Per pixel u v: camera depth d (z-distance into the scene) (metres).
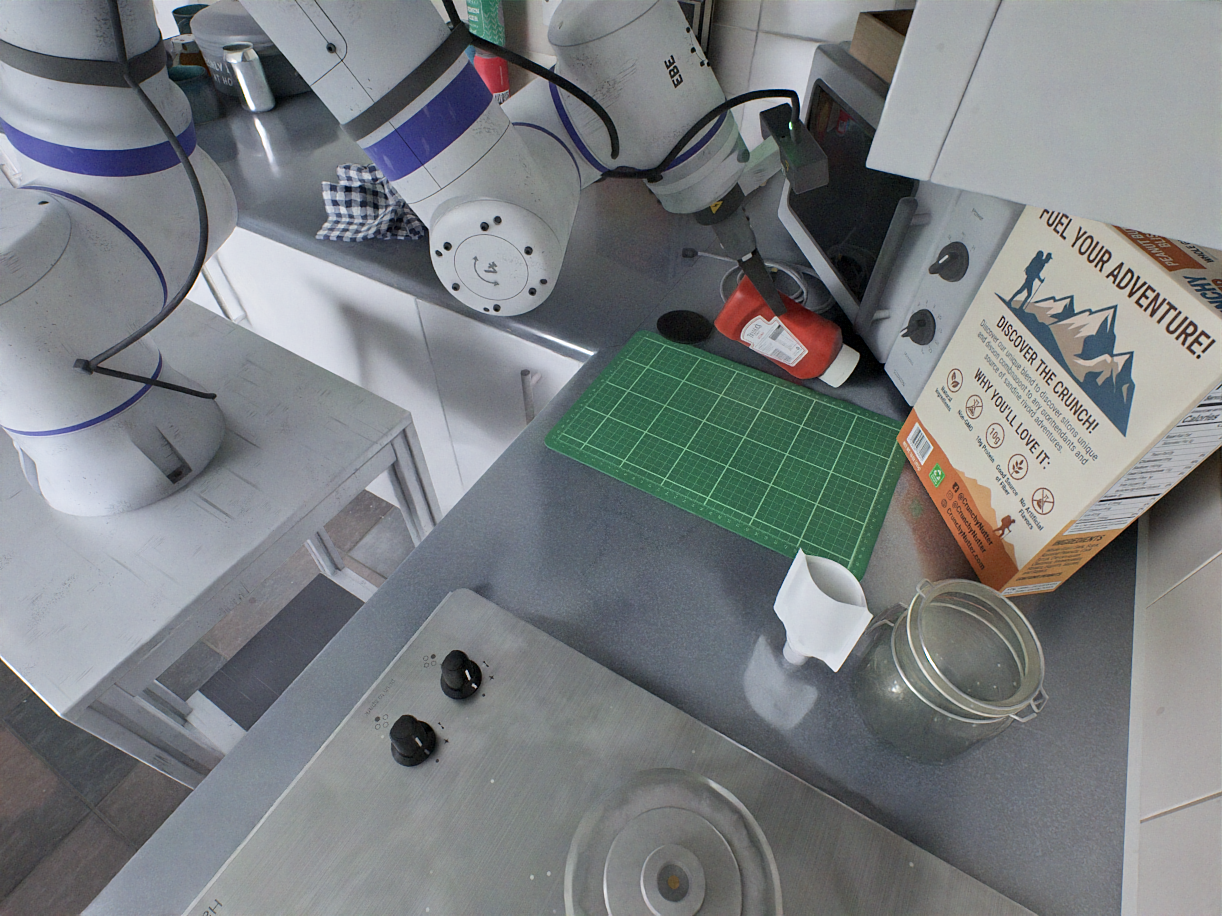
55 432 0.623
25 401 0.591
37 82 0.551
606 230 1.022
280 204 1.077
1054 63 0.149
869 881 0.442
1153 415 0.422
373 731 0.508
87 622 0.611
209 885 0.441
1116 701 0.532
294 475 0.730
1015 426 0.542
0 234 0.534
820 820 0.467
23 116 0.567
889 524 0.649
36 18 0.515
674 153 0.547
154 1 1.761
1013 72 0.153
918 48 0.160
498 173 0.452
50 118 0.570
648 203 1.079
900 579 0.607
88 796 1.309
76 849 1.248
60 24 0.522
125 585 0.637
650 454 0.707
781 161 0.602
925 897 0.436
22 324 0.548
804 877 0.444
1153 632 0.554
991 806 0.480
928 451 0.664
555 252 0.475
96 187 0.614
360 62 0.392
